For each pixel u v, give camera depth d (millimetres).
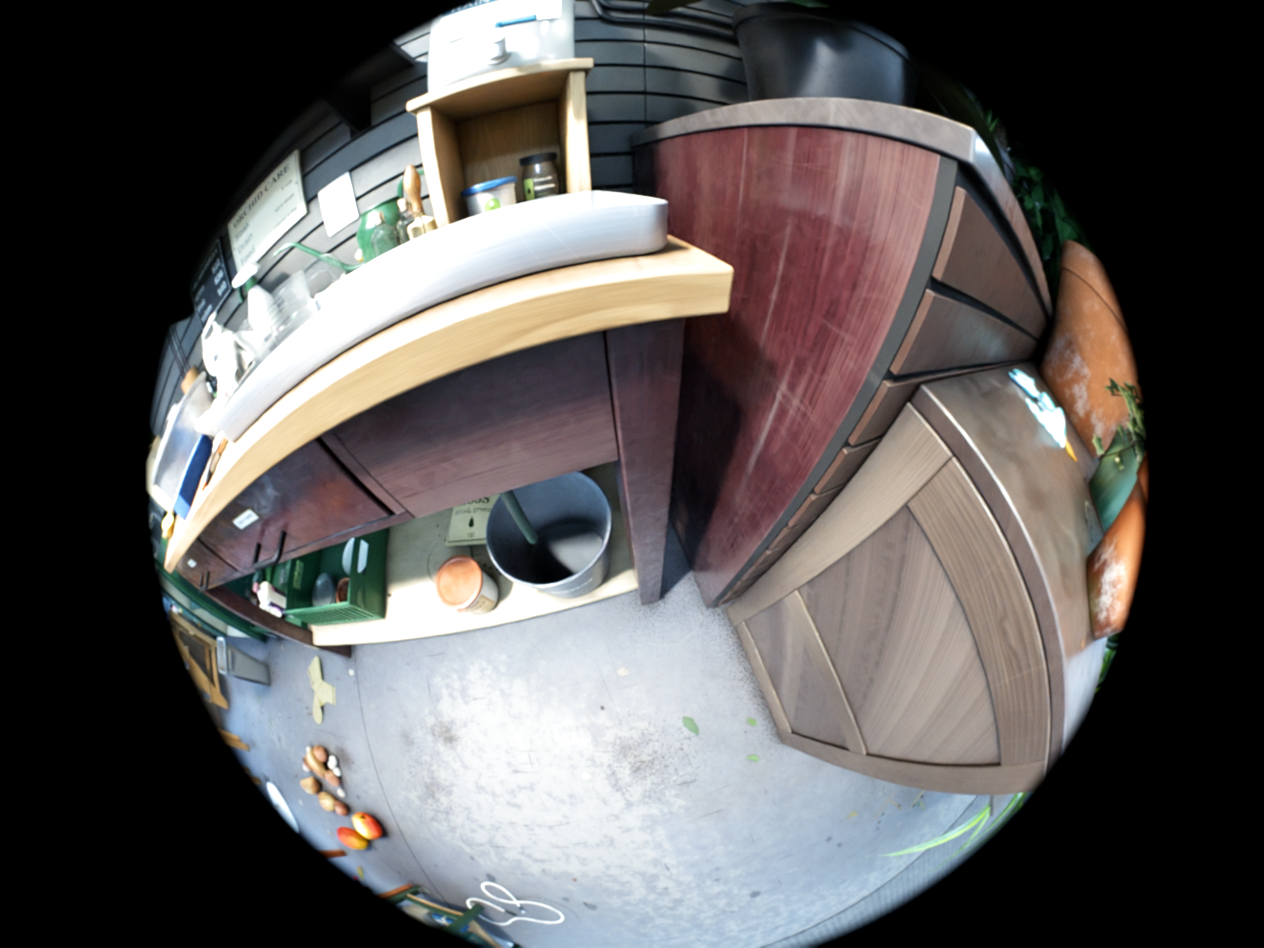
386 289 107
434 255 108
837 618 347
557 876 284
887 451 226
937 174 52
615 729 626
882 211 106
